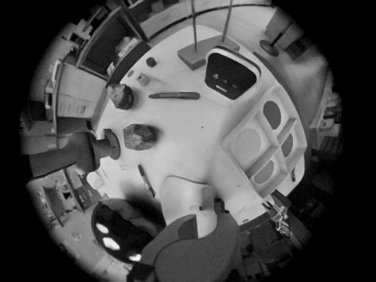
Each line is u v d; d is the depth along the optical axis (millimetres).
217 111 129
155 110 154
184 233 53
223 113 127
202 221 107
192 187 151
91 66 455
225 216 64
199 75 125
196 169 152
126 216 109
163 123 154
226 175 140
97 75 554
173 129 151
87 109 760
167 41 121
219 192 148
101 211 89
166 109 149
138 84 156
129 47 534
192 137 146
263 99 85
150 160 173
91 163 110
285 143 93
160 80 143
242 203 138
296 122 66
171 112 148
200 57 99
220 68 51
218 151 138
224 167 139
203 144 143
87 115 830
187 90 135
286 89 80
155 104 152
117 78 217
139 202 220
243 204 138
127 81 162
